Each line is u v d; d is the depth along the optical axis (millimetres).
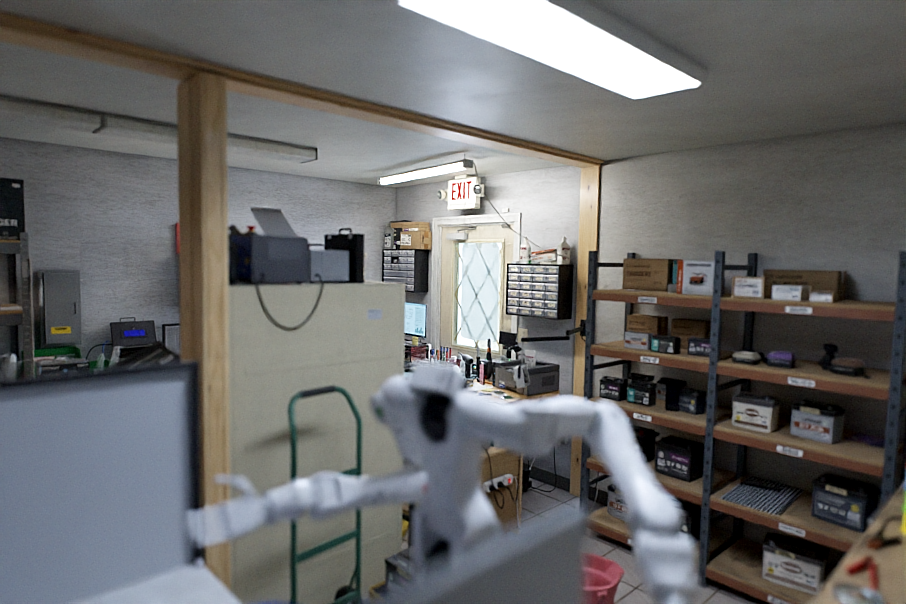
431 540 1477
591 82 2098
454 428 1319
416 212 5509
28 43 1876
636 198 3830
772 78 2189
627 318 3686
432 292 5350
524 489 4267
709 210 3482
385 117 2756
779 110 2632
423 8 1518
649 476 1247
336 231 5293
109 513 1521
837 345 3020
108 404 1503
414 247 5293
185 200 2271
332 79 2310
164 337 4187
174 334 4238
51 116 2768
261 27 1802
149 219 4210
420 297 5508
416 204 5504
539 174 4415
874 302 2769
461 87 2382
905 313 2409
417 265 5307
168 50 2021
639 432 3511
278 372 2484
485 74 2210
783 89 2321
